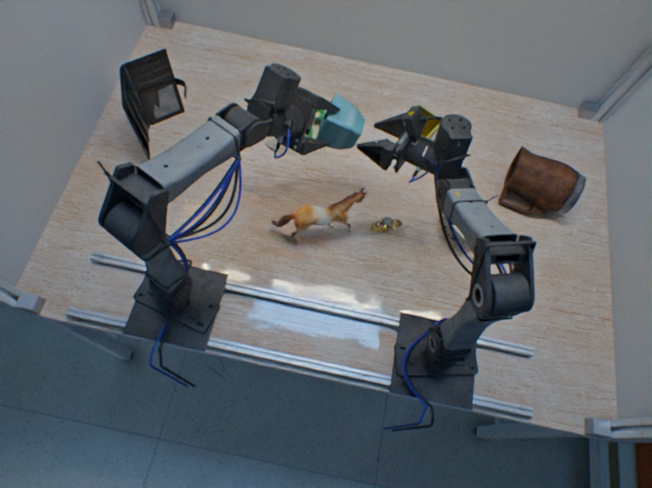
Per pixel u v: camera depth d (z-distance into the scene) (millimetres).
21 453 1604
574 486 1707
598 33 1189
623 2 1104
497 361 1098
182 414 1694
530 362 1104
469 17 1220
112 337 1567
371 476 1665
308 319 1101
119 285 1095
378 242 1194
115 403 1690
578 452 1755
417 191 1263
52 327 1776
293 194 1228
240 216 1191
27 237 1076
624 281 1150
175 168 701
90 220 1153
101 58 1215
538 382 1087
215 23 1408
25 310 1041
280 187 1234
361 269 1161
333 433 1711
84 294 1080
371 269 1163
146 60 1096
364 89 1387
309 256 1163
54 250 1116
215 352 1053
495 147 1343
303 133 929
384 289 1146
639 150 1204
